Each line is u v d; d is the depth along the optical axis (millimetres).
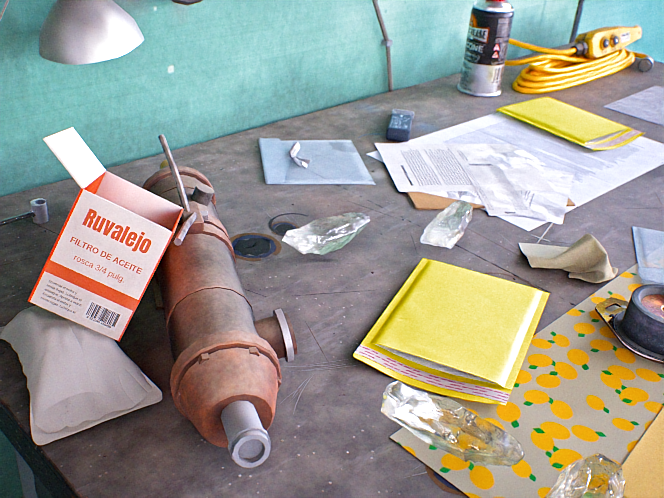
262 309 949
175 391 723
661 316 907
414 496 705
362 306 969
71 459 716
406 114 1538
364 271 1044
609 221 1227
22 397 784
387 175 1326
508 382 841
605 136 1563
